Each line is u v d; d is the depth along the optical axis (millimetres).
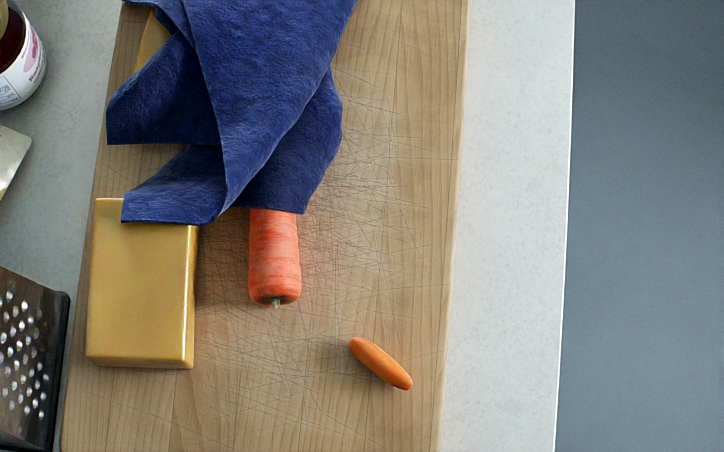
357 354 777
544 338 811
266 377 784
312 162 795
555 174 840
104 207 773
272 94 786
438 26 845
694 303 1747
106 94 836
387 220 810
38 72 838
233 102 789
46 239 832
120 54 842
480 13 871
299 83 791
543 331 812
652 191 1791
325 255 804
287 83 790
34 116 855
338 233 808
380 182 816
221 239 808
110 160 823
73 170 844
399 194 814
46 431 787
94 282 760
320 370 785
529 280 821
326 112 801
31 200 839
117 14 874
